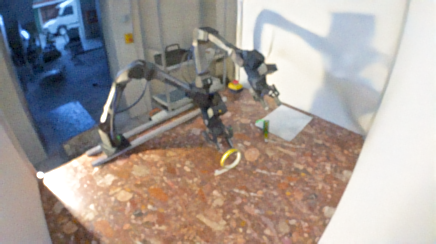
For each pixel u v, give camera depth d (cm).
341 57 91.6
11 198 37.2
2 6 488.9
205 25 278.5
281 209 64.1
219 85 287.6
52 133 217.6
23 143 154.8
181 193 70.1
